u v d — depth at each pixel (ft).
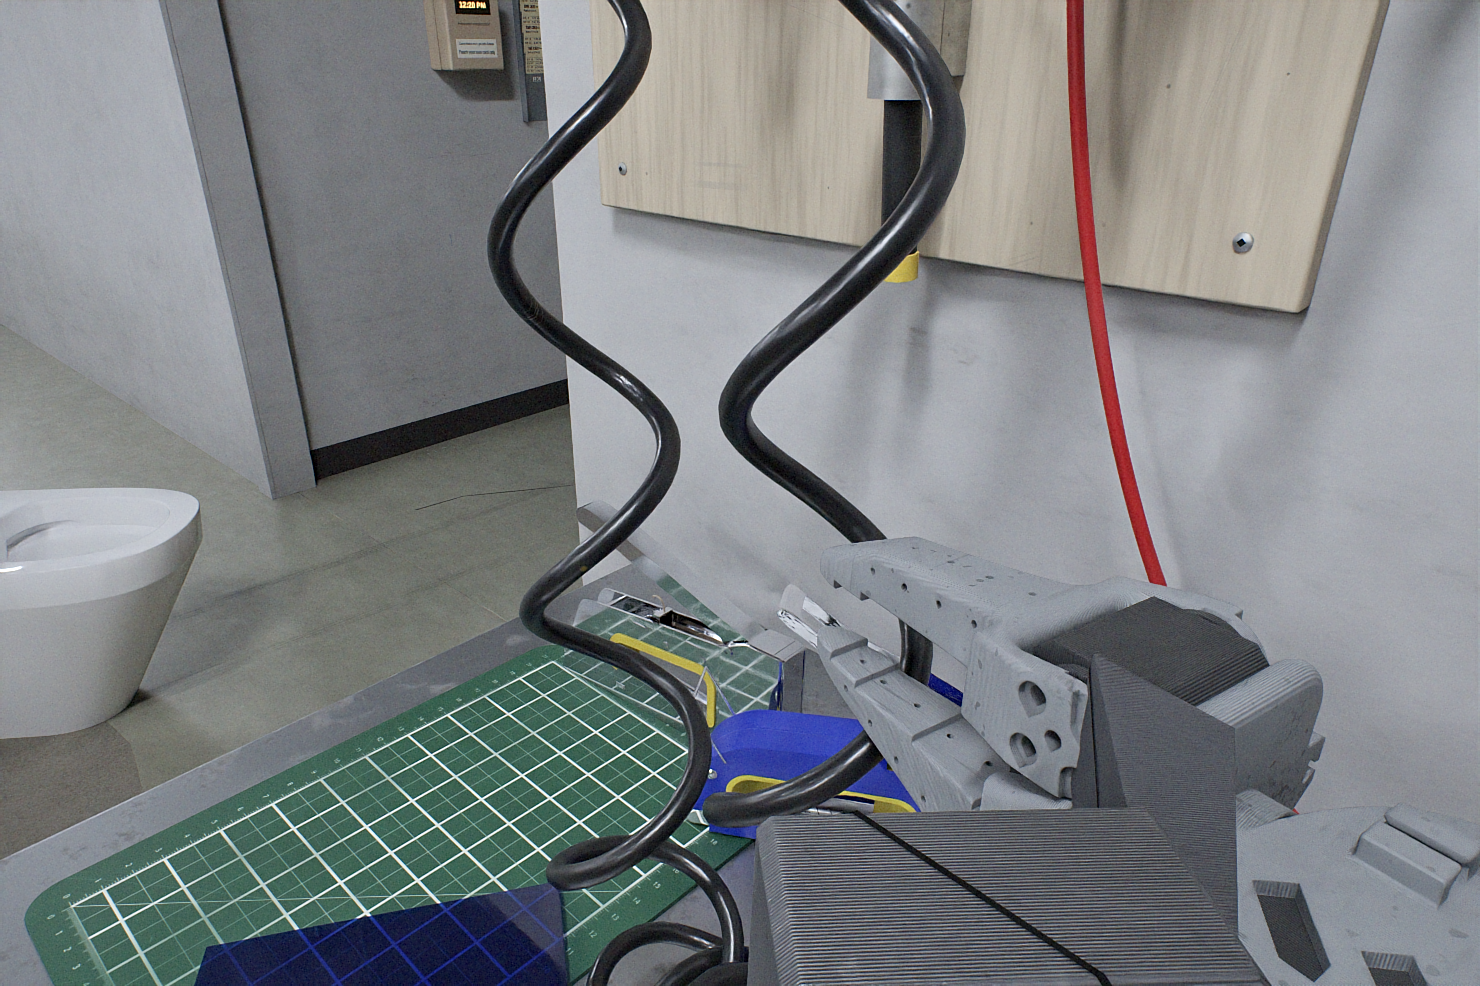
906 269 1.510
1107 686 0.460
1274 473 1.392
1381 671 1.378
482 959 1.416
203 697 6.867
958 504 1.775
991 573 0.632
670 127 1.908
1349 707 1.422
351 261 9.868
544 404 12.134
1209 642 0.540
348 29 9.246
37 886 1.560
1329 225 1.250
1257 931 0.427
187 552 6.348
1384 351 1.260
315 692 6.911
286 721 6.621
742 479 2.150
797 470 0.844
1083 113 1.195
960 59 1.450
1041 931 0.287
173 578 6.289
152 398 11.606
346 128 9.476
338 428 10.263
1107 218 1.390
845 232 1.701
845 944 0.279
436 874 1.558
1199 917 0.295
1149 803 0.379
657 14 1.844
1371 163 1.211
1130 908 0.296
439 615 7.826
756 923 0.326
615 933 1.455
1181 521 1.504
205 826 1.657
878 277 0.652
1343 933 0.427
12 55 11.081
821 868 0.305
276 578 8.369
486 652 2.134
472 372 11.261
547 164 0.895
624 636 1.894
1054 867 0.310
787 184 1.755
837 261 1.796
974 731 0.693
